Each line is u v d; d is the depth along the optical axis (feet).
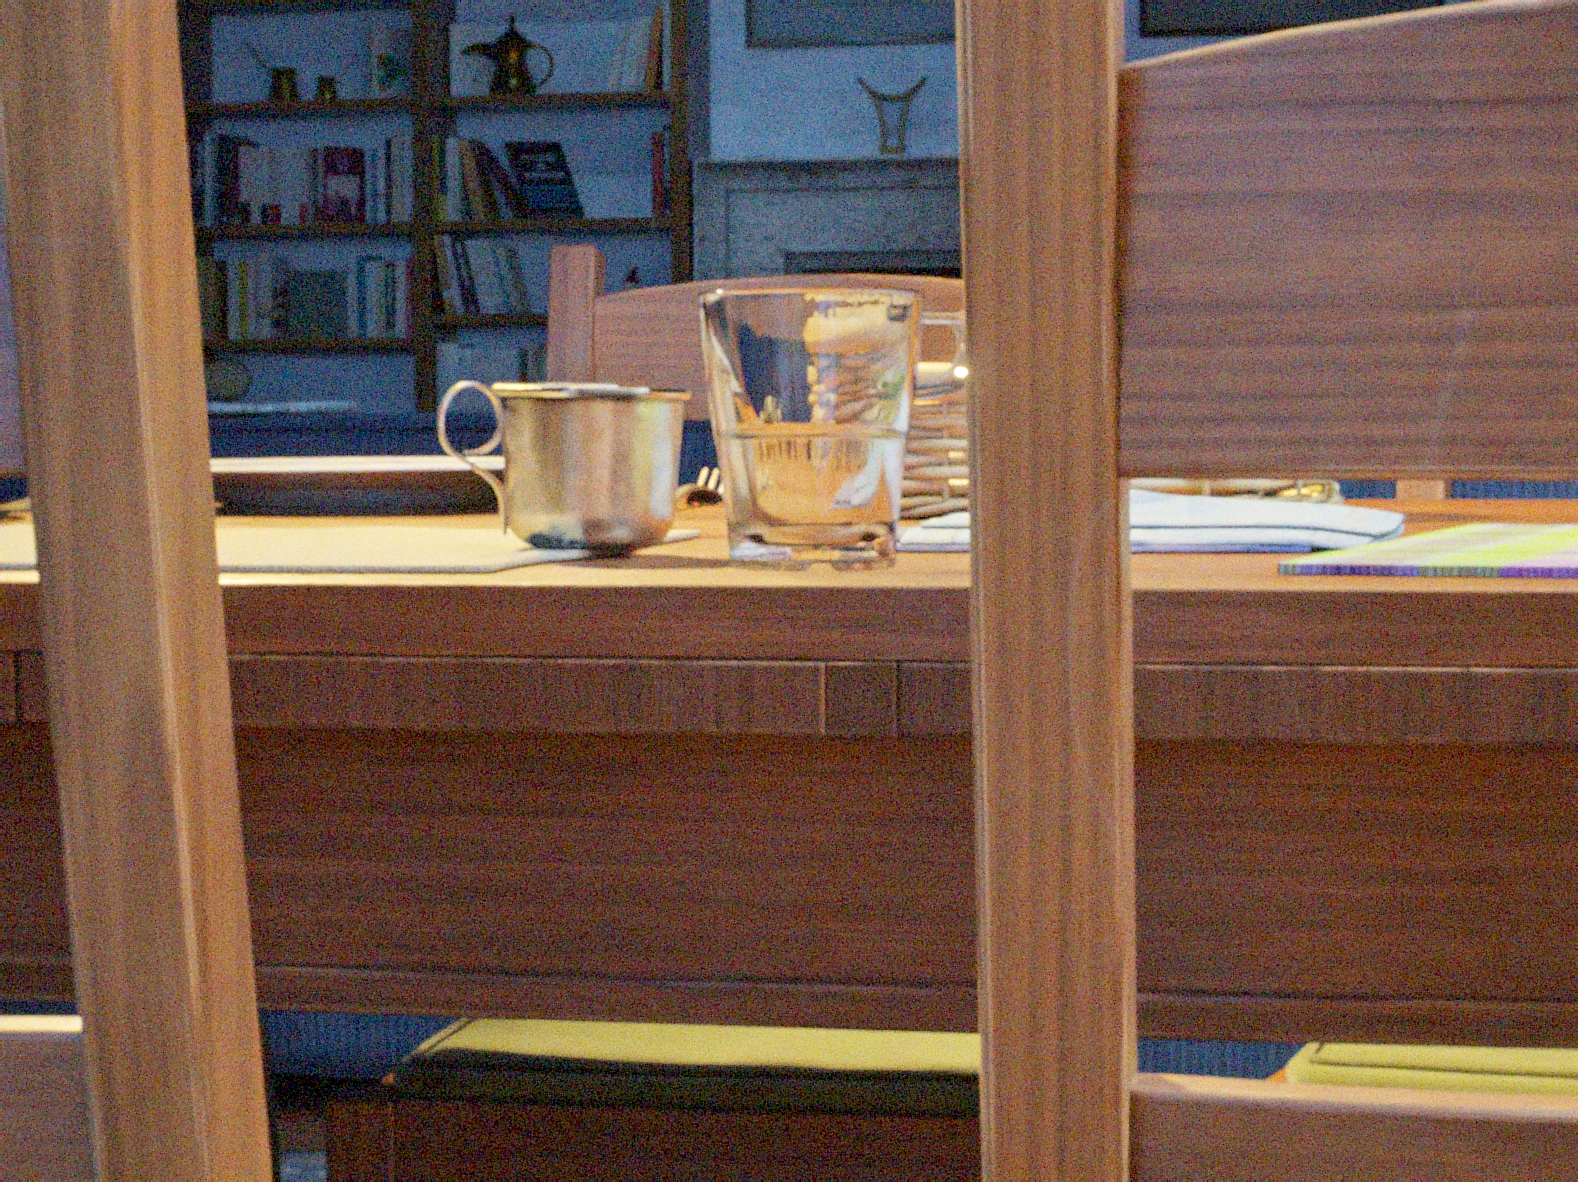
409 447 13.089
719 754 4.007
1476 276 2.330
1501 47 2.318
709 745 4.009
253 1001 2.837
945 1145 6.500
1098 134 2.373
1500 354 2.327
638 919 4.036
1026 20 2.364
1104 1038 2.507
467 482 6.063
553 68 25.968
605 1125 6.609
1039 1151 2.533
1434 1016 3.836
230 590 3.886
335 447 13.154
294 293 25.859
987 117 2.382
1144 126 2.405
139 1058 2.748
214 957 2.761
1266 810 3.883
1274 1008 3.872
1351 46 2.349
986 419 2.426
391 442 13.110
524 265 26.083
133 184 2.609
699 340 8.002
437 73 25.659
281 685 3.878
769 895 4.003
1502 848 3.832
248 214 25.843
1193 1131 2.533
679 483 12.866
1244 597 3.659
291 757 4.113
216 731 2.765
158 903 2.714
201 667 2.736
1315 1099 2.503
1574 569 3.763
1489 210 2.325
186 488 2.707
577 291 7.978
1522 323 2.323
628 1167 6.605
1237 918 3.895
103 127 2.589
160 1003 2.733
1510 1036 3.820
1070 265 2.394
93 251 2.612
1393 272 2.347
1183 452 2.405
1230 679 3.665
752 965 4.011
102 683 2.686
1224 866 3.896
